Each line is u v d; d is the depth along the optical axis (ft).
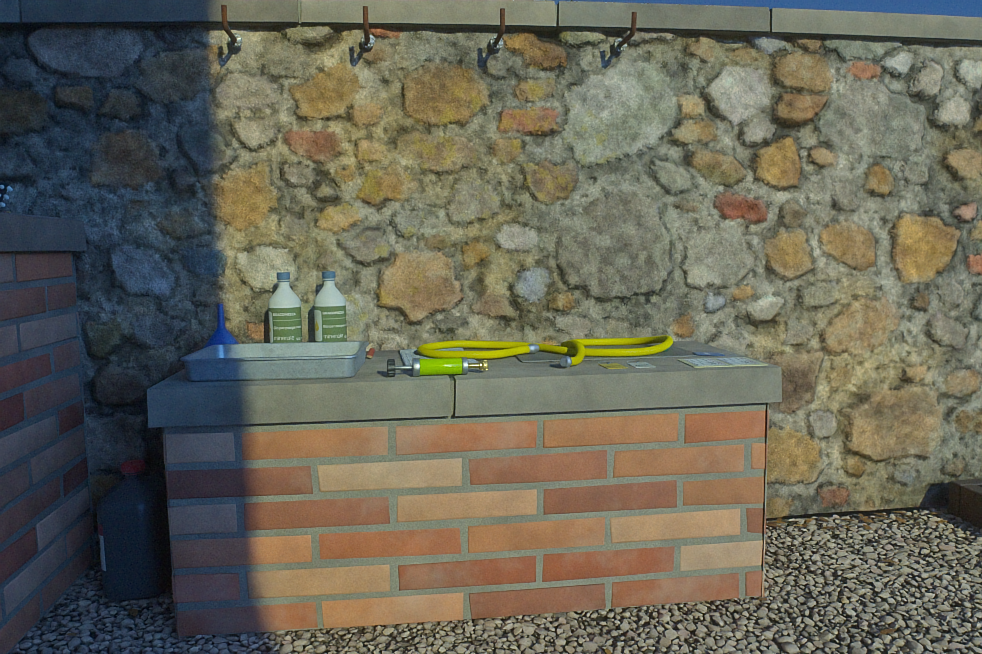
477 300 6.309
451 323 6.257
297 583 4.842
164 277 5.973
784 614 4.994
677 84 6.362
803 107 6.418
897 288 6.709
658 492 5.068
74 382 5.710
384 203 6.127
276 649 4.647
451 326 6.267
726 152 6.418
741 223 6.505
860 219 6.614
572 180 6.272
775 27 6.269
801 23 6.293
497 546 4.973
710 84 6.320
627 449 5.025
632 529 5.069
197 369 4.738
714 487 5.116
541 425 4.941
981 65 6.604
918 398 6.828
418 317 6.211
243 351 5.439
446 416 4.863
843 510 6.861
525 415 4.922
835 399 6.795
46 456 5.196
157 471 6.166
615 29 6.178
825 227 6.589
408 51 6.037
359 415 4.719
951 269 6.751
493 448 4.909
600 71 6.218
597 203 6.321
